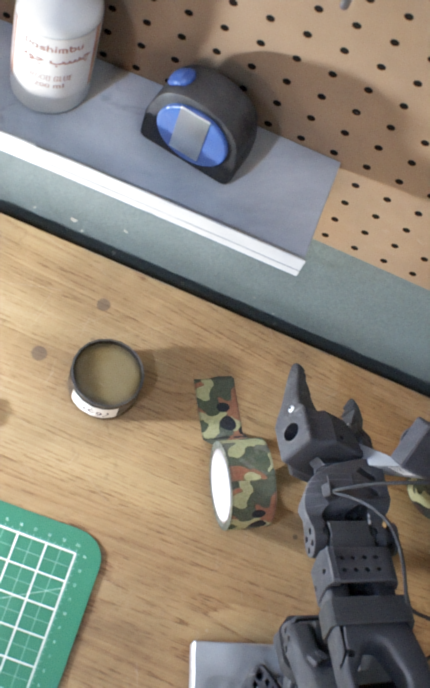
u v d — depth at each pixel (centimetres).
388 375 107.0
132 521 93.1
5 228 101.2
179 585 91.8
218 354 100.7
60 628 88.1
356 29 65.6
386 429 101.2
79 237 105.0
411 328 97.9
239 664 88.5
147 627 89.8
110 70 76.6
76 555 90.7
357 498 75.0
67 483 93.2
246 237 72.0
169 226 97.6
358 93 70.6
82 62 69.7
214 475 94.7
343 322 101.3
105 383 94.8
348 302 98.0
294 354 102.2
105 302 100.4
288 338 102.7
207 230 73.0
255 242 72.2
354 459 80.8
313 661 73.9
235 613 91.8
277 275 98.3
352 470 79.3
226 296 104.9
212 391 99.1
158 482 94.9
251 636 91.3
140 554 92.1
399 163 75.3
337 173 78.8
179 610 90.9
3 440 93.5
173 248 100.7
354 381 102.4
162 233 99.0
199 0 68.2
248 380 100.3
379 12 63.7
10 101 74.0
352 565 73.2
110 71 76.6
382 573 73.1
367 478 79.3
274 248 72.0
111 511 93.0
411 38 64.6
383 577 72.9
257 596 92.7
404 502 98.7
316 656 74.2
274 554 94.5
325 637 71.7
